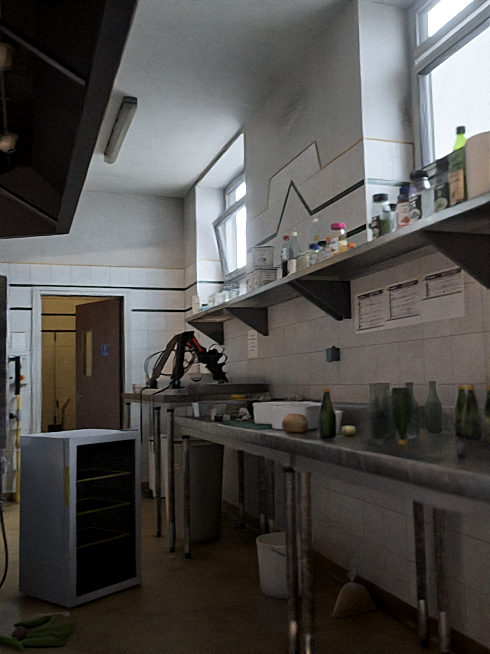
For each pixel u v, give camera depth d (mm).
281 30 3778
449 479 1506
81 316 7406
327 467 2199
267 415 3217
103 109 2234
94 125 2370
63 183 3823
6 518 5490
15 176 3978
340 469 2109
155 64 4144
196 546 4398
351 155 3465
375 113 3388
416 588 2871
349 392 3471
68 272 6648
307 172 4003
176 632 2892
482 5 2930
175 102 4713
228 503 5487
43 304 9171
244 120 5070
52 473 3344
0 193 3845
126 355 6767
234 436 3040
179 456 4512
